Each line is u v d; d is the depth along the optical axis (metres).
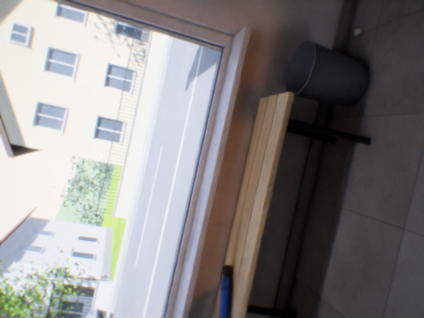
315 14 2.023
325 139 1.968
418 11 1.579
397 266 1.416
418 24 1.565
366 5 1.962
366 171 1.695
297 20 2.002
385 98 1.674
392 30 1.721
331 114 2.069
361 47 1.930
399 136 1.544
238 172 1.993
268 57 1.981
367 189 1.664
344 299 1.664
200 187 1.991
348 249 1.706
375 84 1.761
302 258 2.055
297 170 2.071
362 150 1.752
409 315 1.316
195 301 1.992
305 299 1.952
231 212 2.001
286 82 1.964
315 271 1.916
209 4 1.887
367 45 1.884
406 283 1.359
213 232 1.986
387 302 1.426
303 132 1.936
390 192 1.529
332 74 1.749
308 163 2.072
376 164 1.642
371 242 1.575
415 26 1.580
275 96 1.719
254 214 1.672
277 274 2.092
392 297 1.408
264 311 1.963
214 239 1.990
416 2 1.601
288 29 1.994
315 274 1.911
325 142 2.067
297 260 2.100
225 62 1.980
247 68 1.959
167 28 1.901
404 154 1.498
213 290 2.011
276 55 1.990
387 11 1.783
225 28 1.915
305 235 2.071
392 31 1.719
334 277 1.761
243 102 1.968
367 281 1.551
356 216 1.698
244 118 1.977
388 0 1.791
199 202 1.946
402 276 1.383
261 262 2.064
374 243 1.557
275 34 1.980
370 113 1.752
